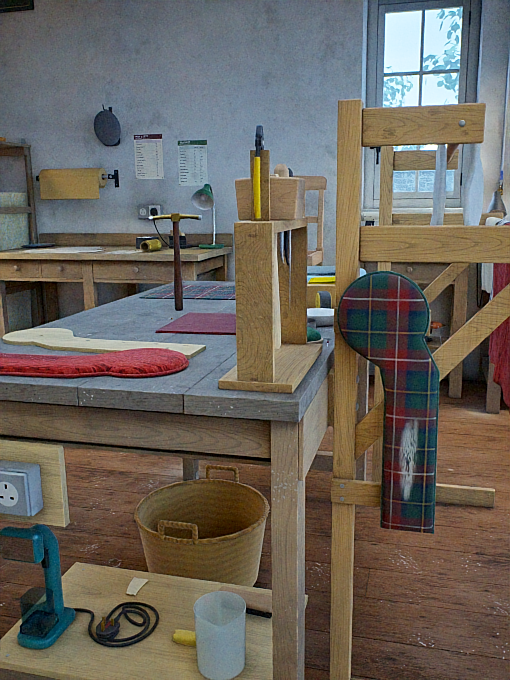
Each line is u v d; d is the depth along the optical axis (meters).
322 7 3.952
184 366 1.239
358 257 1.270
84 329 1.644
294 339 1.371
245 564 1.891
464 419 3.474
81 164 4.570
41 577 2.052
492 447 3.078
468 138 1.180
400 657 1.674
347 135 1.221
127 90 4.371
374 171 4.343
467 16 4.005
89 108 4.466
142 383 1.149
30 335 1.531
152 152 4.419
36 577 2.052
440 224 1.308
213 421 1.140
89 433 1.210
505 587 1.970
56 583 1.497
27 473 1.180
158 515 2.099
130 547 2.226
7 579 2.043
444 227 1.224
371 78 4.220
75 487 2.700
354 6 3.906
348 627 1.446
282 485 1.116
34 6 4.409
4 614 1.869
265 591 1.631
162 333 1.582
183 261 3.820
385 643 1.728
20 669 1.382
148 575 1.707
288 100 4.121
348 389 1.327
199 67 4.217
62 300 4.842
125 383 1.150
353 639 1.746
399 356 1.228
